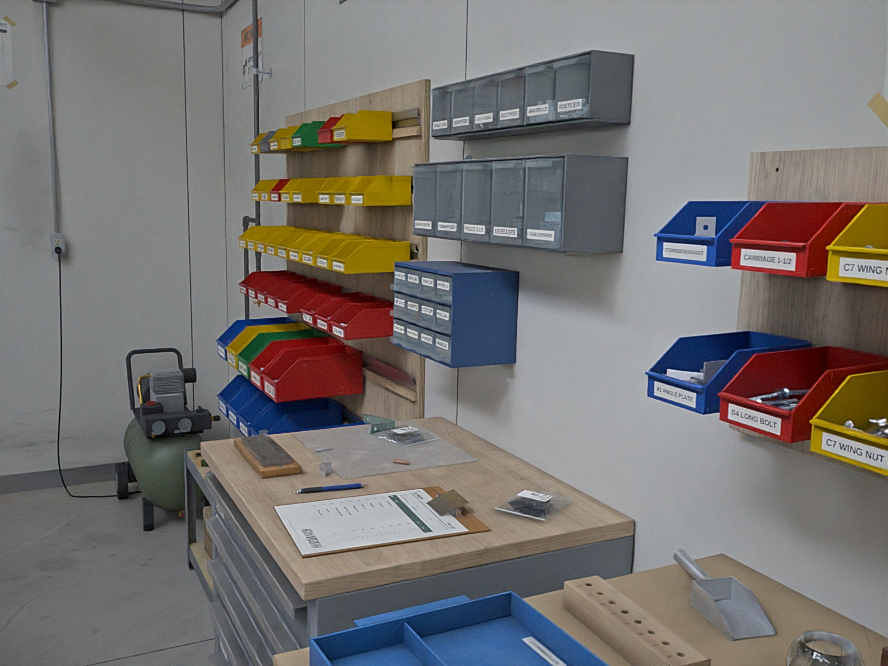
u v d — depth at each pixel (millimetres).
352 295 2520
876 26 1019
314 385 2484
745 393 1007
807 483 1146
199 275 4233
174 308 4204
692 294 1323
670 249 1056
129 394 3988
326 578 1217
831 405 884
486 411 1937
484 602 1046
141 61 3959
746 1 1195
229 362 2970
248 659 1651
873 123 1030
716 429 1292
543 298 1700
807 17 1106
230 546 1704
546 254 1682
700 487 1330
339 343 2706
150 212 4082
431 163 1831
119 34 3899
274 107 3357
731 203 1123
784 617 1089
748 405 955
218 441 1873
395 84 2294
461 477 1669
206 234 4217
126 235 4049
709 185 1278
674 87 1334
